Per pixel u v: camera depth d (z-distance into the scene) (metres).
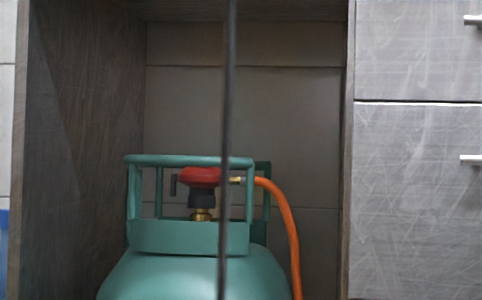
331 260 1.994
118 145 1.917
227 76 0.634
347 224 1.412
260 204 2.023
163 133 2.064
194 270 1.512
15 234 1.498
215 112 2.046
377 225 1.384
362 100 1.404
